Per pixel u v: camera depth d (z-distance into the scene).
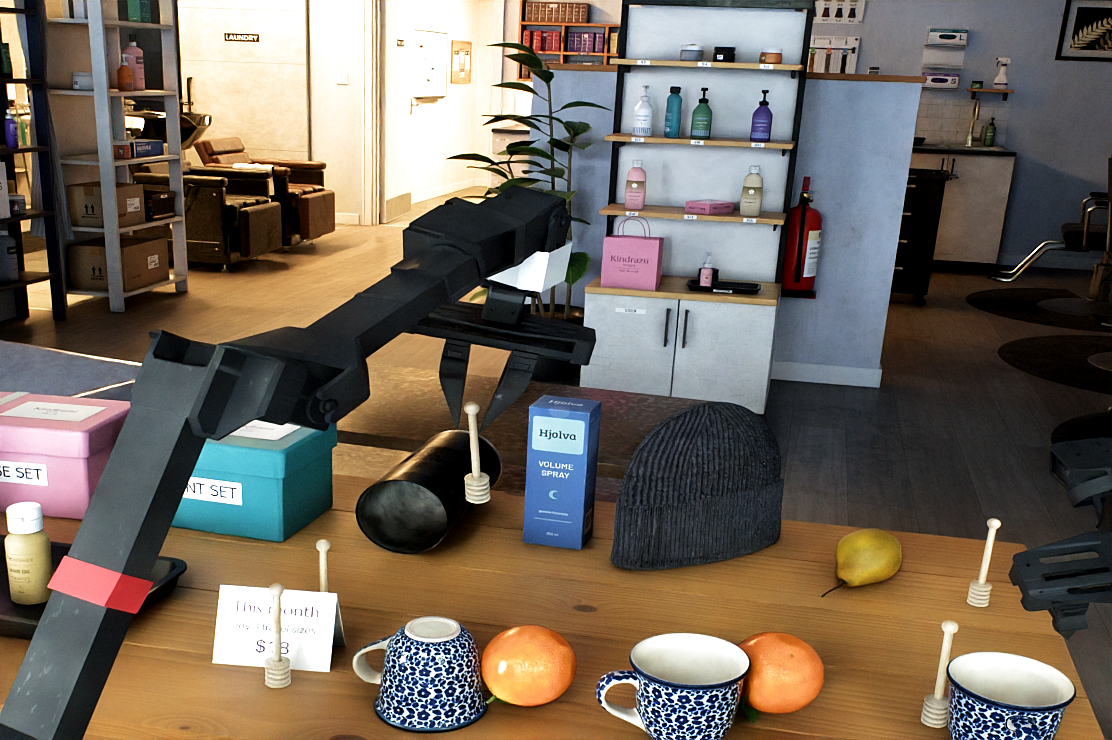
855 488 3.590
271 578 1.227
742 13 4.038
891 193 4.547
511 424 2.777
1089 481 0.847
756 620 1.172
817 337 4.783
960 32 7.782
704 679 0.974
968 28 7.813
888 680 1.063
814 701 1.023
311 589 1.205
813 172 4.580
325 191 7.803
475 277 0.836
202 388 0.642
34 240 7.742
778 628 1.156
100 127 5.388
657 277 4.108
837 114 4.494
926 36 7.878
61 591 0.634
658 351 4.123
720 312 4.035
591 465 1.314
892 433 4.169
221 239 6.728
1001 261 8.235
